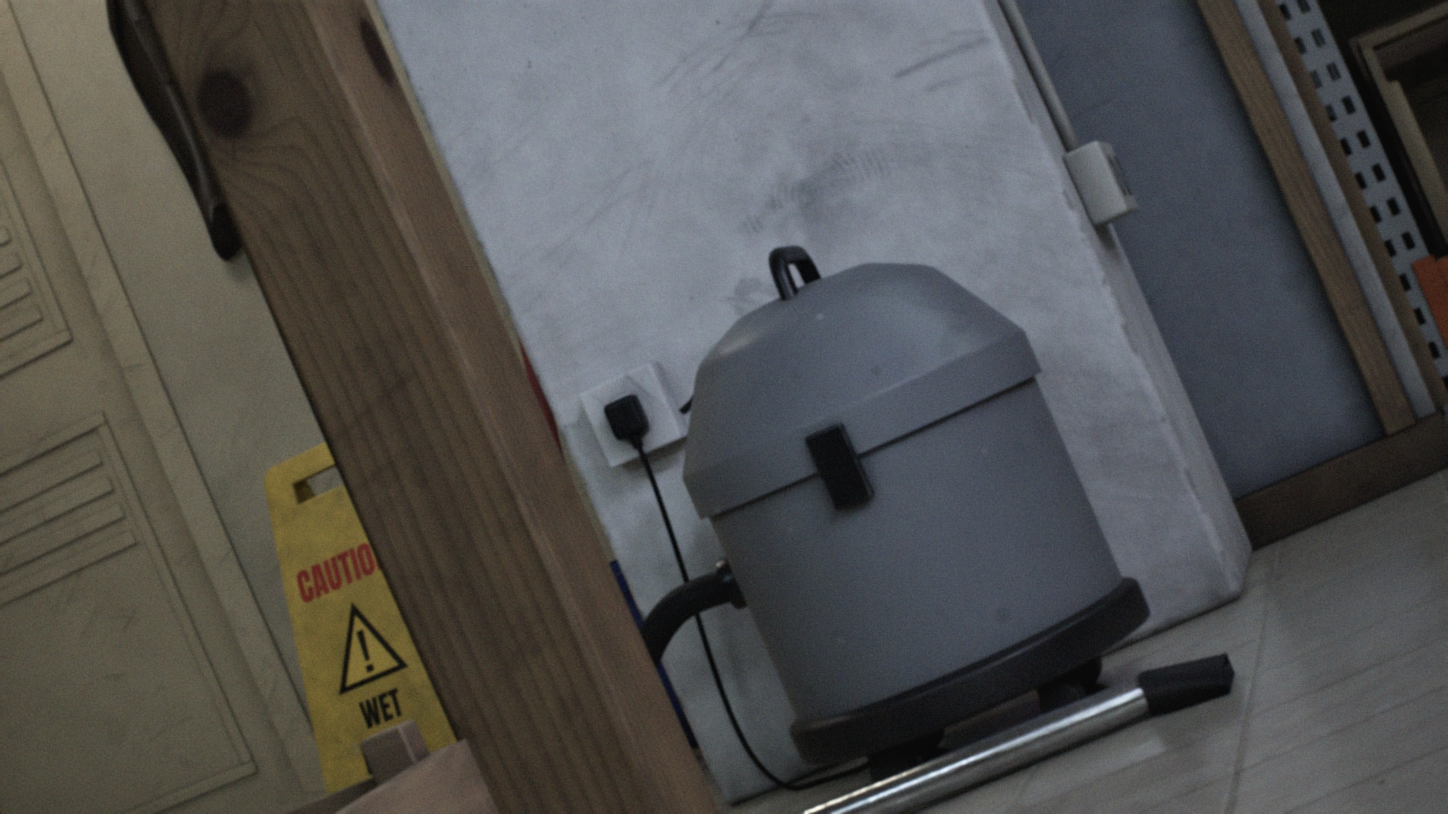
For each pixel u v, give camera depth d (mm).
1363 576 2571
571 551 1119
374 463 1109
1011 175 2822
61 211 4765
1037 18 3212
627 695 1109
